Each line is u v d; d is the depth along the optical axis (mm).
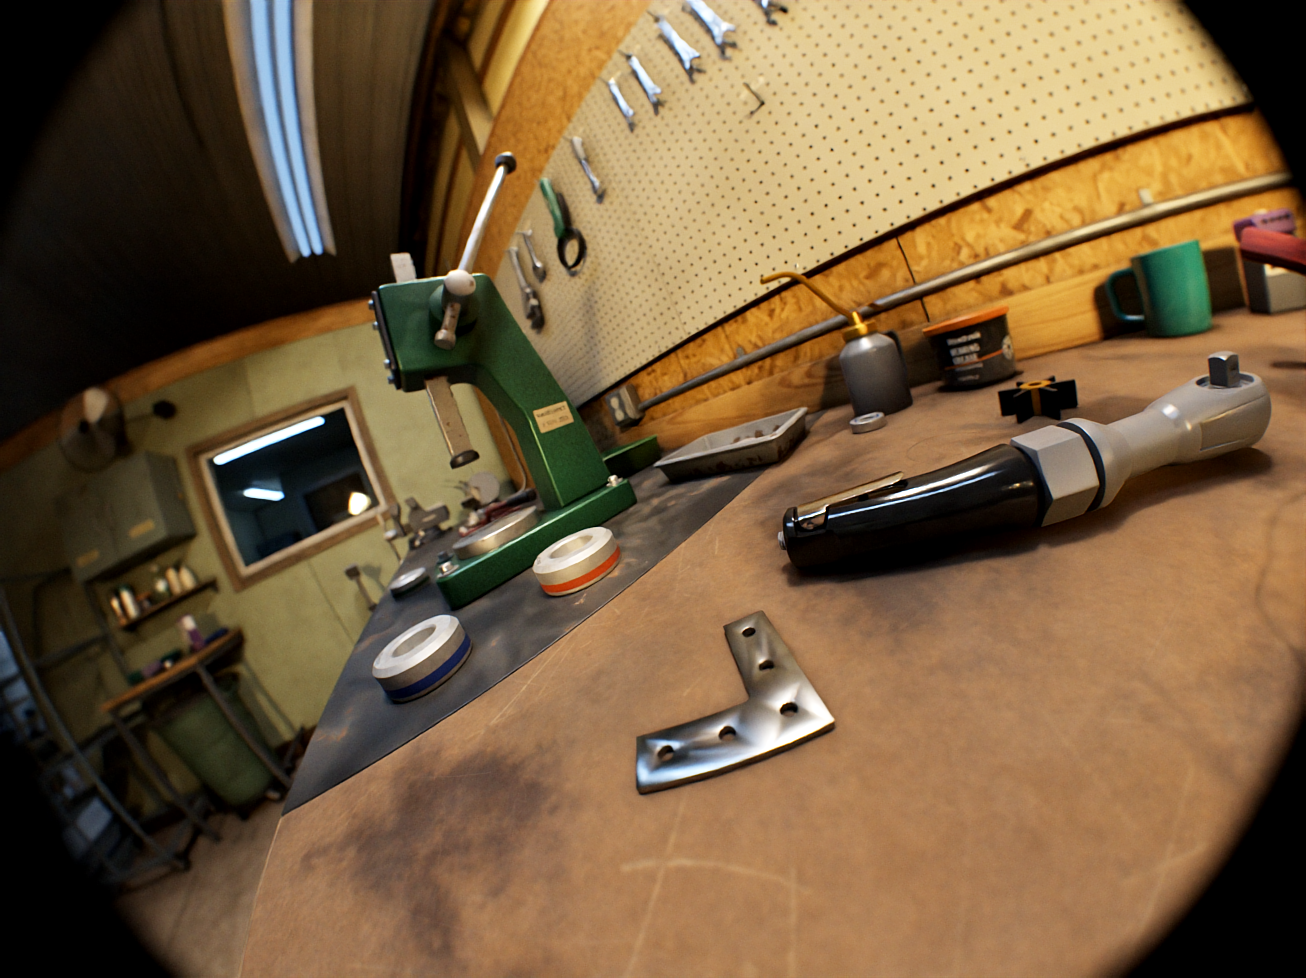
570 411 408
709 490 342
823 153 330
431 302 287
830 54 237
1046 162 145
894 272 366
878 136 269
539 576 227
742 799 56
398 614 308
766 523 210
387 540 990
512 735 100
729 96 363
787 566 152
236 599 948
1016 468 79
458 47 901
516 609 224
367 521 1532
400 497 1693
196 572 812
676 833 52
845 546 119
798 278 316
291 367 1302
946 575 92
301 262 2126
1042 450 73
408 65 1020
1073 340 210
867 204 329
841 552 121
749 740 69
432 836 56
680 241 570
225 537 978
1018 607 62
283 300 2424
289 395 1292
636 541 278
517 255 1012
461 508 1935
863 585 113
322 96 896
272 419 1211
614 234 676
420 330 295
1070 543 64
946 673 61
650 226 601
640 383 863
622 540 295
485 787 76
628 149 541
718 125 404
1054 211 175
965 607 75
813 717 68
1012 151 167
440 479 1873
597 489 421
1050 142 128
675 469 436
